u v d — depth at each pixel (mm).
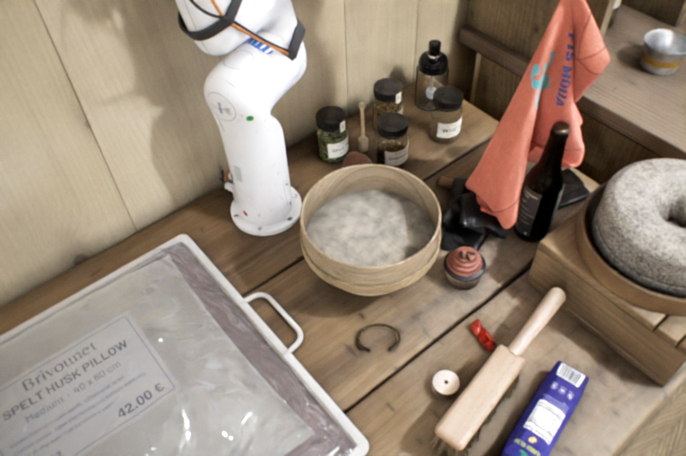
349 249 934
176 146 1042
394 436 832
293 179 1159
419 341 926
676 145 1088
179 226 1090
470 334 931
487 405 791
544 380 850
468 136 1225
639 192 842
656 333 818
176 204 1121
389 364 903
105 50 861
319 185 955
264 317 961
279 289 995
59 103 863
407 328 941
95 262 1042
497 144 931
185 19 811
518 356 835
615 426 832
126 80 909
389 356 911
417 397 868
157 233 1081
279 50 879
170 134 1019
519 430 799
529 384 875
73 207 980
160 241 1069
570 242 908
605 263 838
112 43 862
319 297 983
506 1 1244
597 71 813
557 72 854
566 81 850
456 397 866
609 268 833
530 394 866
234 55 880
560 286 928
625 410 847
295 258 1036
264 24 873
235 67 861
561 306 949
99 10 823
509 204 977
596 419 839
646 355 856
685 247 778
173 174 1074
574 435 826
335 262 852
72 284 1013
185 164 1078
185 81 977
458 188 1093
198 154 1084
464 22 1362
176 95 982
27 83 818
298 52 915
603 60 800
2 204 897
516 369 823
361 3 1126
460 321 960
